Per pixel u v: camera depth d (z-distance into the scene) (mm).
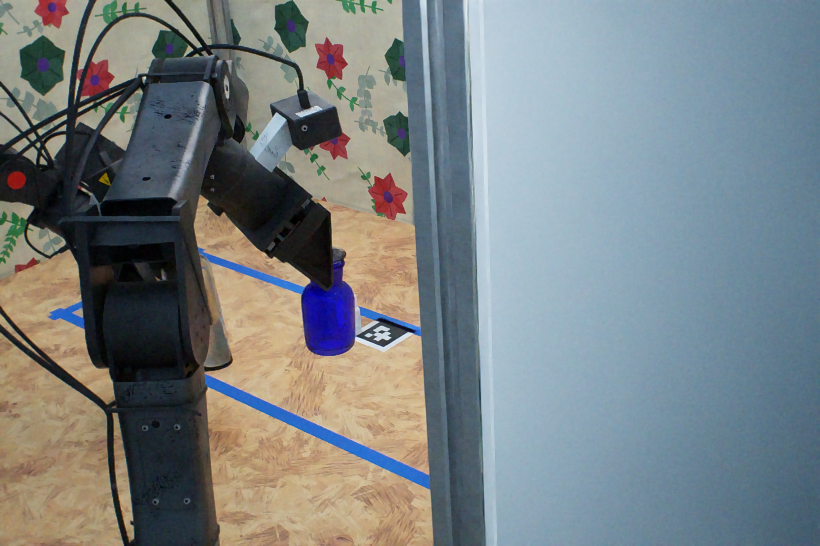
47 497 1213
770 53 550
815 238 688
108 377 1451
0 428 1350
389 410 1336
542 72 384
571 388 464
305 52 1876
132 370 785
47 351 1528
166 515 805
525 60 373
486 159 369
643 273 493
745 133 550
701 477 627
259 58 1961
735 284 592
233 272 1733
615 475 525
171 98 881
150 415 780
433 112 379
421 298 417
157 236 758
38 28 1704
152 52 1888
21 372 1477
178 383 771
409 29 369
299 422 1323
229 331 1550
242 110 1035
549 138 398
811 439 804
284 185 1036
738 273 592
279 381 1415
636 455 540
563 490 483
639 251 484
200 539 806
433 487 457
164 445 790
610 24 413
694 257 536
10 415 1377
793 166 621
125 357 767
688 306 546
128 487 1222
